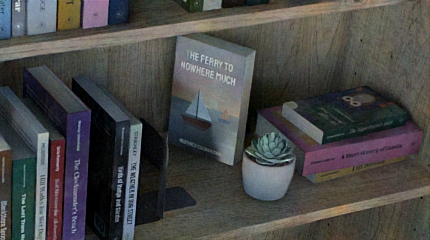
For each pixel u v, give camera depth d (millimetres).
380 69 2156
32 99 1766
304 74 2221
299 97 2244
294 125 2050
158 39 2032
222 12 1683
